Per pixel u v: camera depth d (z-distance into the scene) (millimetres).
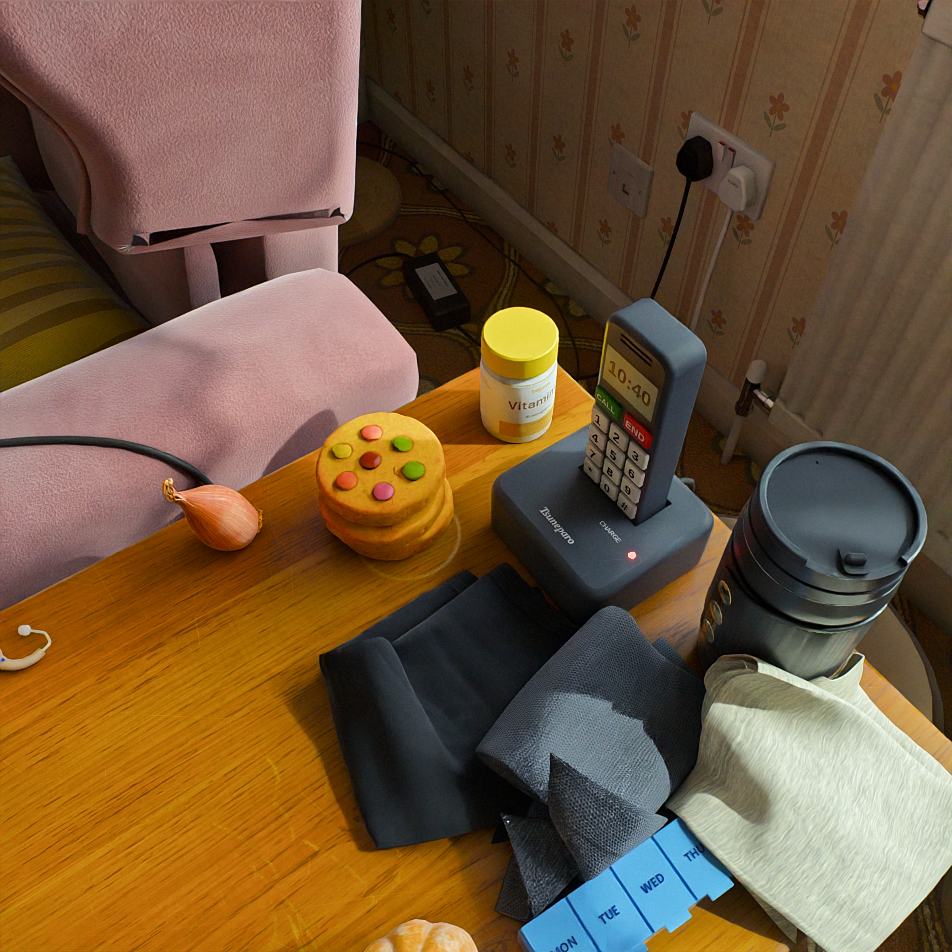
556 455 575
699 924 450
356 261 1705
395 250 1724
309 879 464
